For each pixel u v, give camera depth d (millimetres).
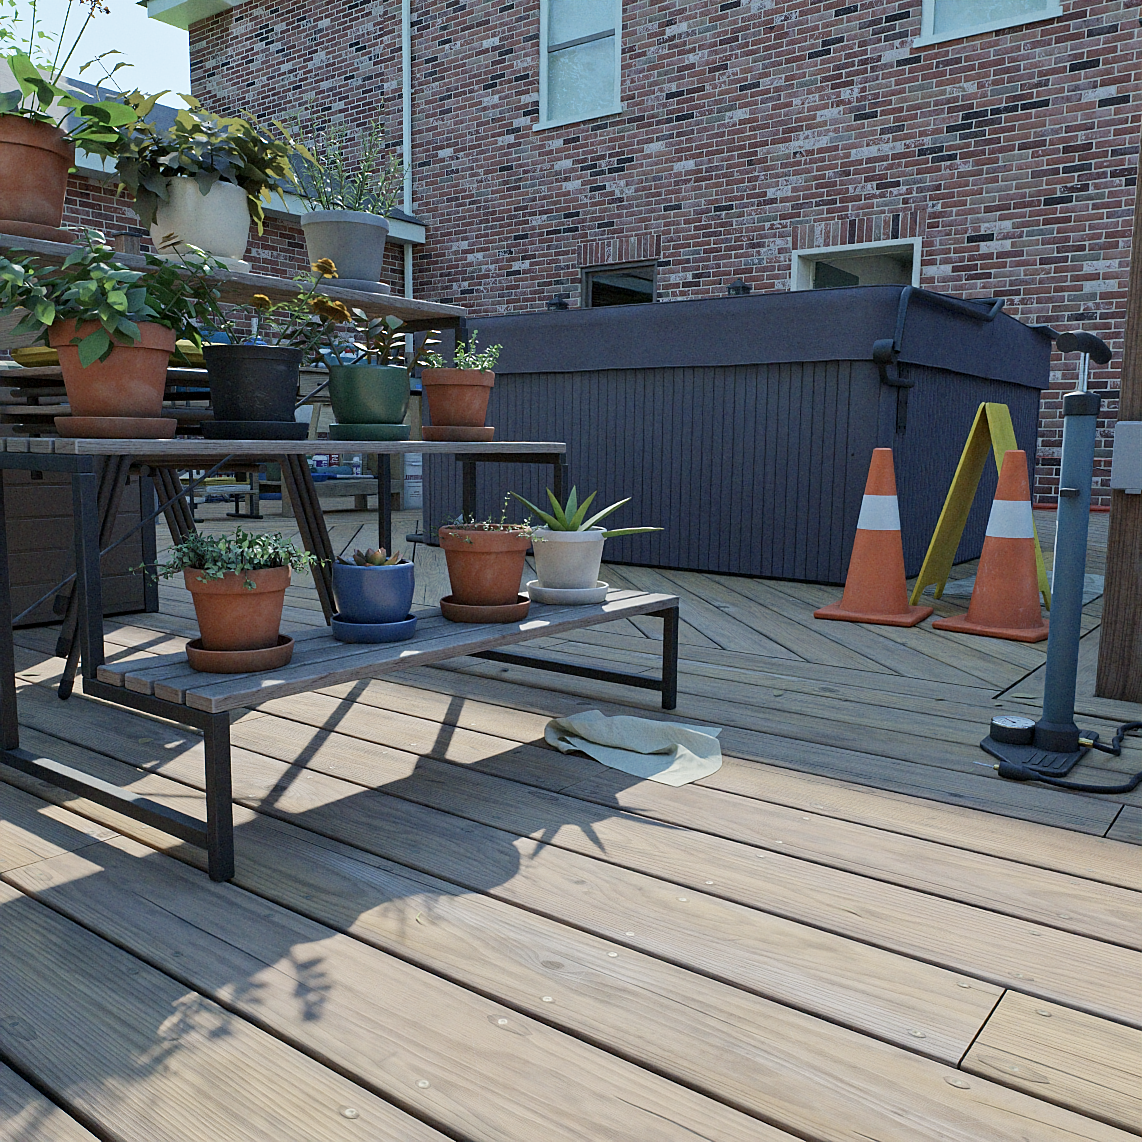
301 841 1190
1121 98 7146
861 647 2365
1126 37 7093
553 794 1357
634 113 9507
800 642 2414
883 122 8146
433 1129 697
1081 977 906
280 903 1037
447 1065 768
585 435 3892
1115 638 1896
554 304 10043
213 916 1001
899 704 1849
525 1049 789
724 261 9105
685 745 1544
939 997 870
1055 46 7363
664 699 1792
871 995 872
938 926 999
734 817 1282
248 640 1165
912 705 1844
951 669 2143
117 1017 825
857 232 8357
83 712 1728
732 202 9003
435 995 864
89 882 1074
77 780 1240
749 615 2781
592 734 1567
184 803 1308
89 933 963
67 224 8488
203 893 1051
